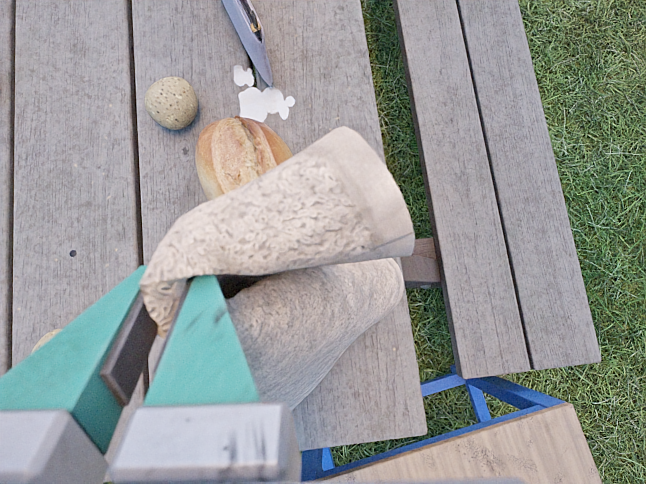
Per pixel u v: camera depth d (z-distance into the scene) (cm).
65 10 51.3
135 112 50.3
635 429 110.9
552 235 76.0
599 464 109.5
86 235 46.3
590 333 72.8
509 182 77.8
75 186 47.3
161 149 48.0
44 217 46.7
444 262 75.4
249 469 5.9
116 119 48.7
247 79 49.3
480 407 99.7
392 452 62.7
